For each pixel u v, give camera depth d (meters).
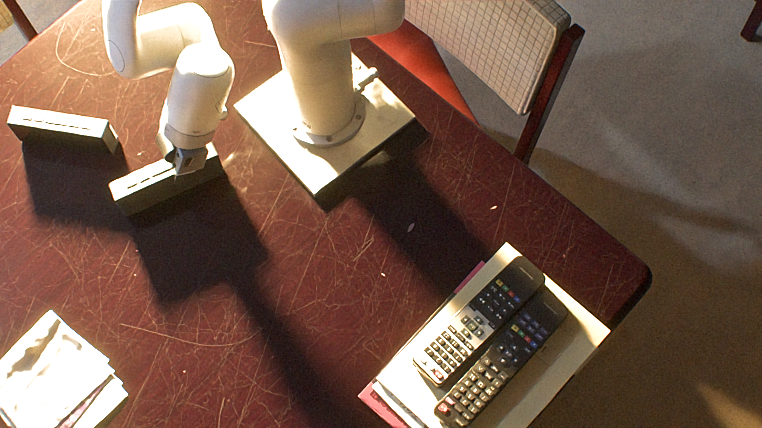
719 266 1.866
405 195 1.303
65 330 1.207
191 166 1.211
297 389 1.196
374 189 1.307
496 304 1.190
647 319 1.824
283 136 1.327
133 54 1.066
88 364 1.196
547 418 1.749
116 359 1.213
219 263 1.265
